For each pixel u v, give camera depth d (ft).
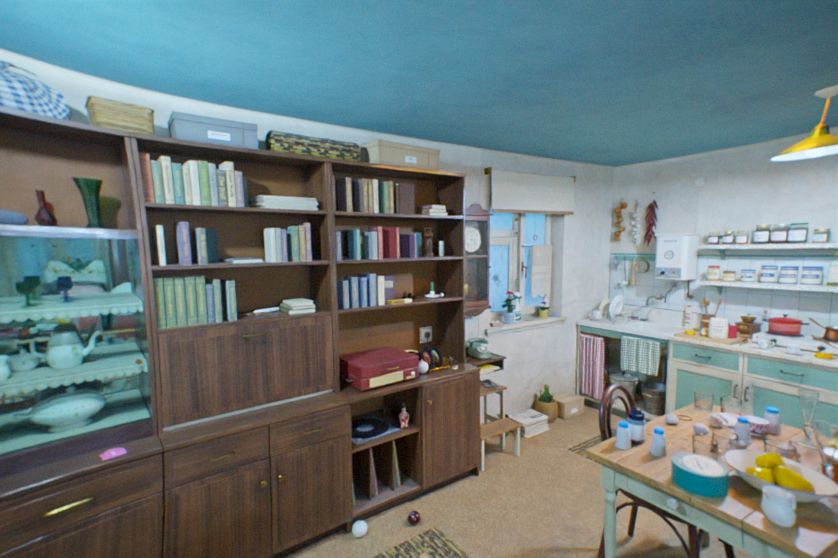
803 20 5.715
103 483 6.343
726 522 5.446
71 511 6.225
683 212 13.747
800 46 6.395
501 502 9.606
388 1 4.589
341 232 9.587
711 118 9.395
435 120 8.928
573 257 14.541
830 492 5.532
